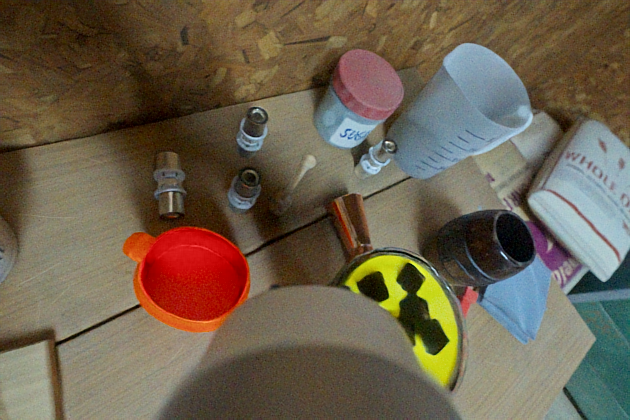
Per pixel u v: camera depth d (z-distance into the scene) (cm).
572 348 46.5
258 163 37.4
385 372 5.8
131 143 32.6
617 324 118.2
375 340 8.8
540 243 111.3
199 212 32.8
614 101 134.3
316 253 36.2
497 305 41.8
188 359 28.0
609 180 108.3
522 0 55.6
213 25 27.8
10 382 22.1
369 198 41.9
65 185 29.0
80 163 30.1
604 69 133.1
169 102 33.7
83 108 28.8
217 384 5.7
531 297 43.5
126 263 28.7
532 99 156.1
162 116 35.1
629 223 103.9
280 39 33.6
